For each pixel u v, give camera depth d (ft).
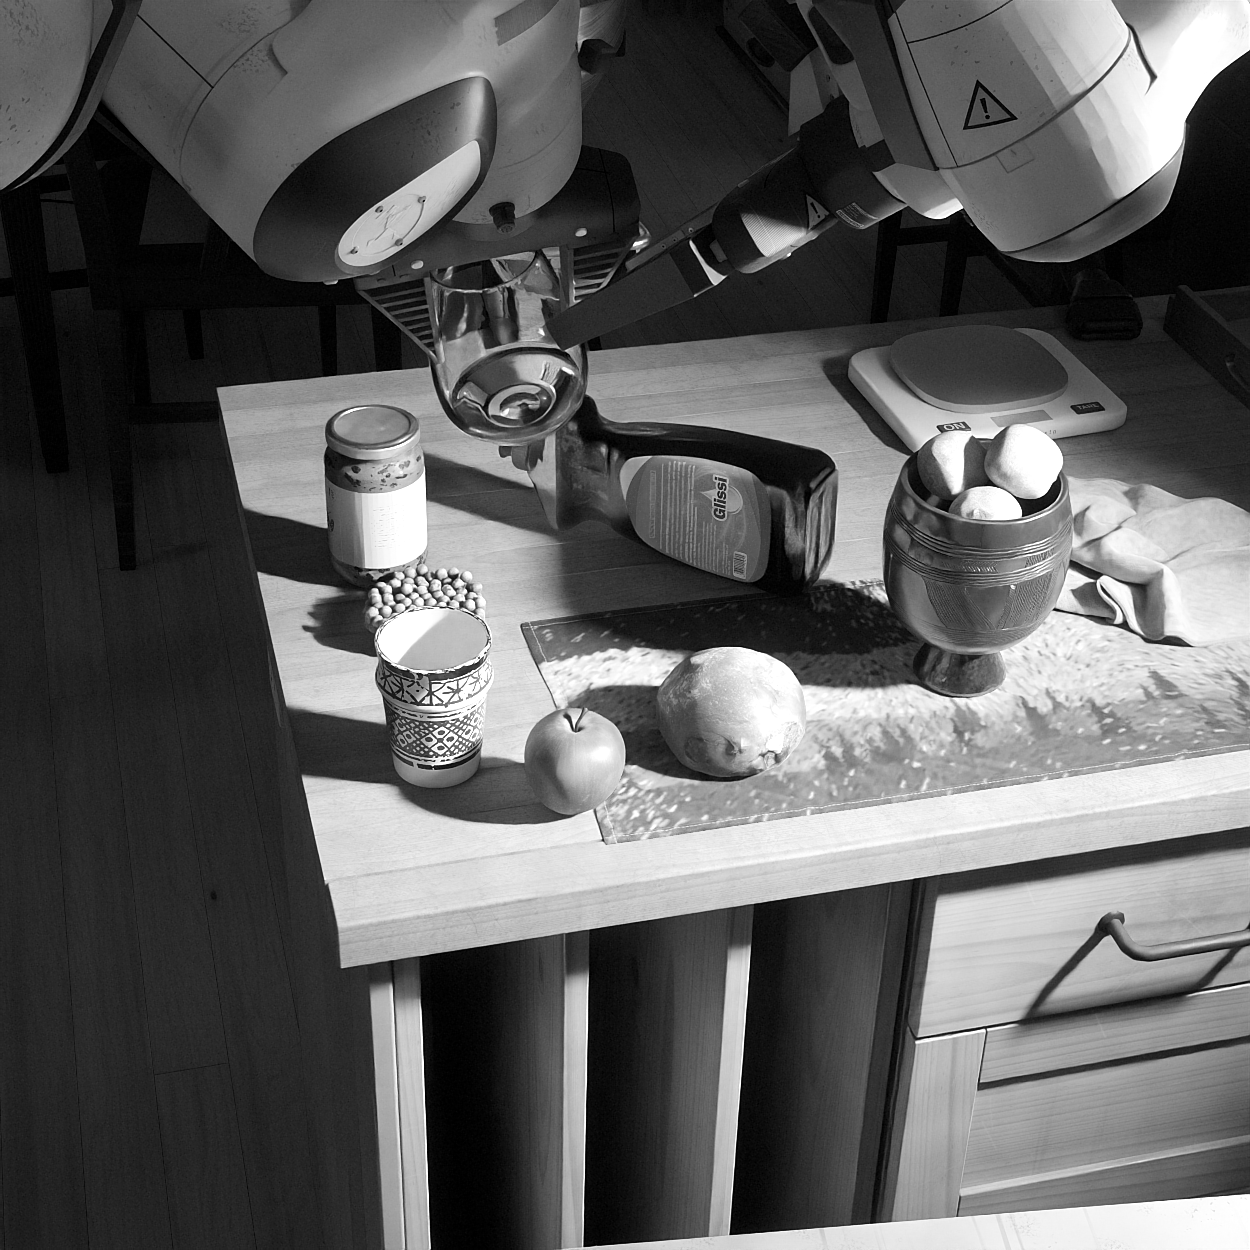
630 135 15.611
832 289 13.643
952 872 4.755
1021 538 4.732
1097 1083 5.424
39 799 9.388
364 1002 4.701
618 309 3.561
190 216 10.684
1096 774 4.853
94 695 10.005
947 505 5.108
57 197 14.500
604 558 5.529
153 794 9.432
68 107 2.165
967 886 4.887
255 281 10.364
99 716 9.876
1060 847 4.787
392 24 2.667
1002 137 2.912
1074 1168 5.585
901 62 2.905
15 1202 7.595
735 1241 3.675
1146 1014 5.289
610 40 5.704
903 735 4.949
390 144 2.710
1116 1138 5.565
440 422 6.080
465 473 5.857
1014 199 2.965
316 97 2.679
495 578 5.443
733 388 6.282
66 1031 8.269
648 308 3.512
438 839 4.619
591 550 5.559
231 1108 7.971
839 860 4.642
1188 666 5.197
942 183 3.329
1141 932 5.117
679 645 5.219
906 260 14.017
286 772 6.328
